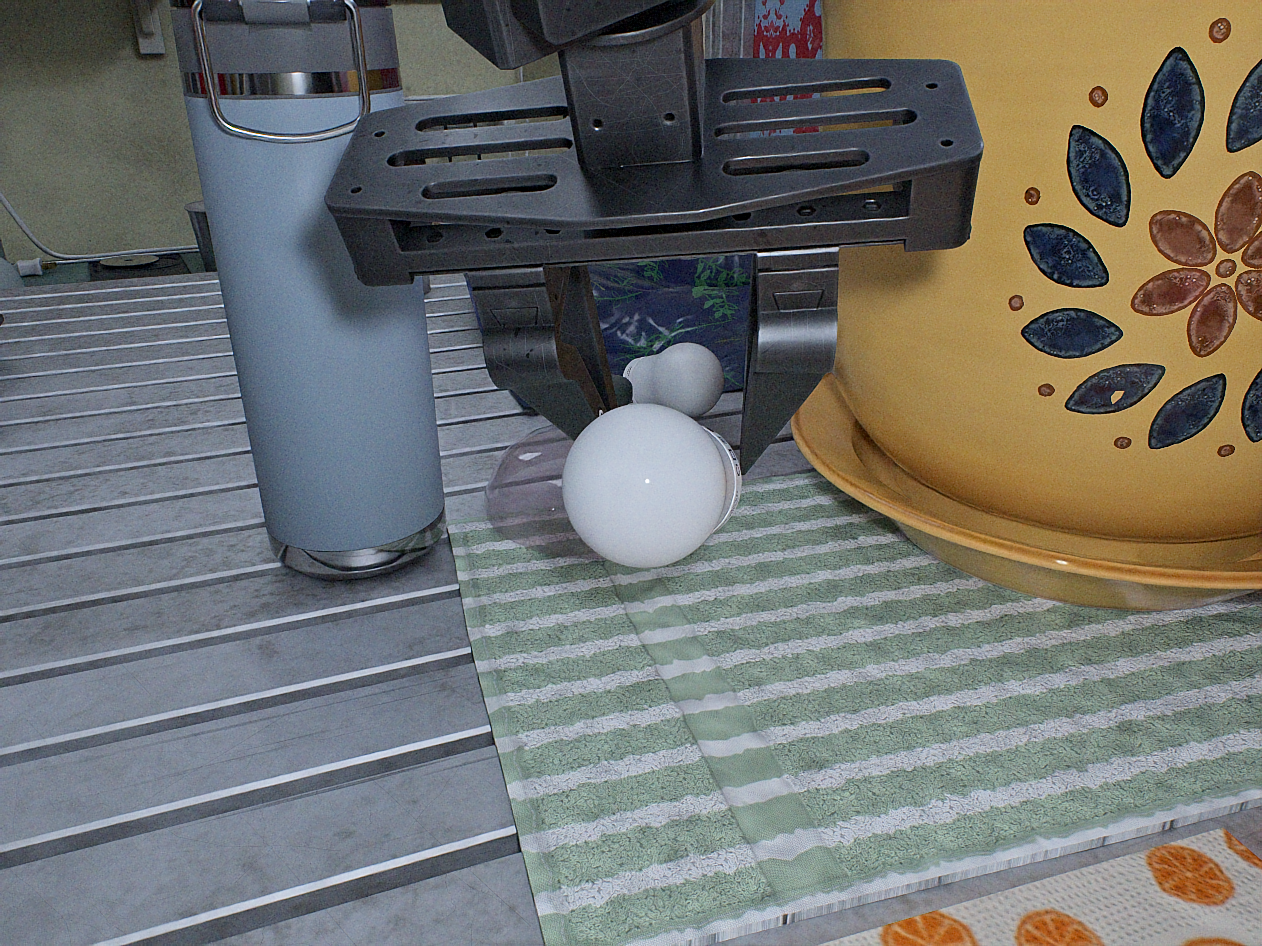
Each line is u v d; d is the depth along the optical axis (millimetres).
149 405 637
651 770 317
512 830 301
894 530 466
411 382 410
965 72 316
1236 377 312
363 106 346
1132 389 322
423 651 385
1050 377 332
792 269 235
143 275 1329
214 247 382
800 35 962
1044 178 310
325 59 343
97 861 290
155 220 1465
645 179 220
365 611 419
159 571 443
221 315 830
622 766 319
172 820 312
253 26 331
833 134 222
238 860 290
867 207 230
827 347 242
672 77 208
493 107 250
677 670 366
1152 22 279
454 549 451
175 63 1399
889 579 425
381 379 396
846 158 219
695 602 409
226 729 343
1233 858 287
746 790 309
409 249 240
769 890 274
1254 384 313
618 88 210
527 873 281
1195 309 306
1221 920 268
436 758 340
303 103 345
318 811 307
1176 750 325
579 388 270
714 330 714
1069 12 289
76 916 272
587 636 387
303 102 345
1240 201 290
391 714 350
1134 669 365
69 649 388
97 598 425
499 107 250
